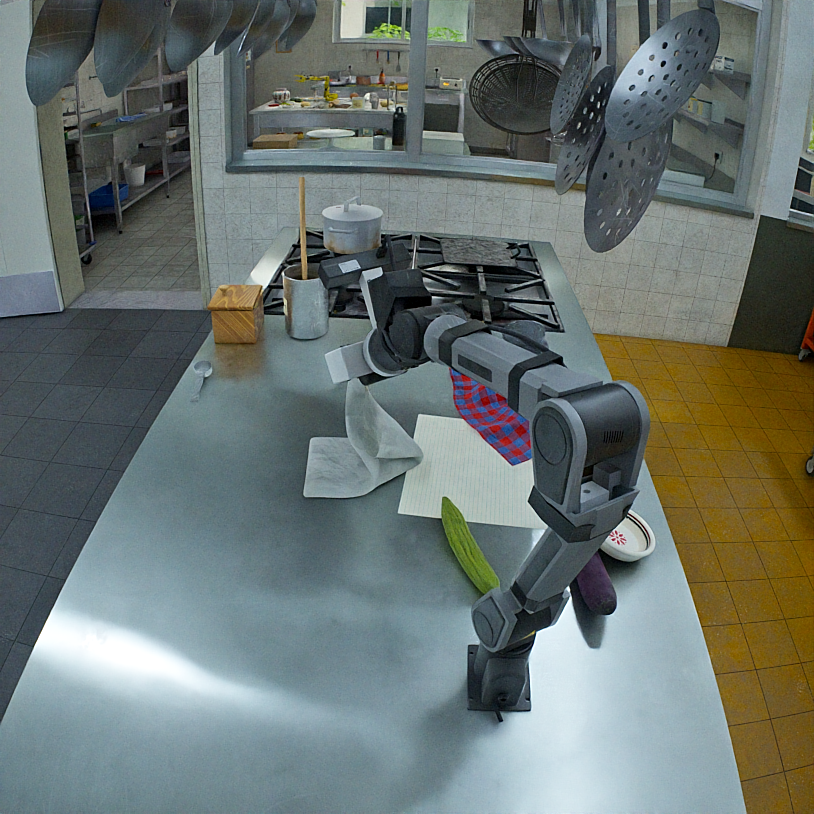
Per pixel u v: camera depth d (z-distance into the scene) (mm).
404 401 1253
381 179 3135
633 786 593
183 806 559
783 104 2652
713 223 3104
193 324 3456
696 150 3877
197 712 670
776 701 1534
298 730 664
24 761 562
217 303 1383
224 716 670
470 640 788
